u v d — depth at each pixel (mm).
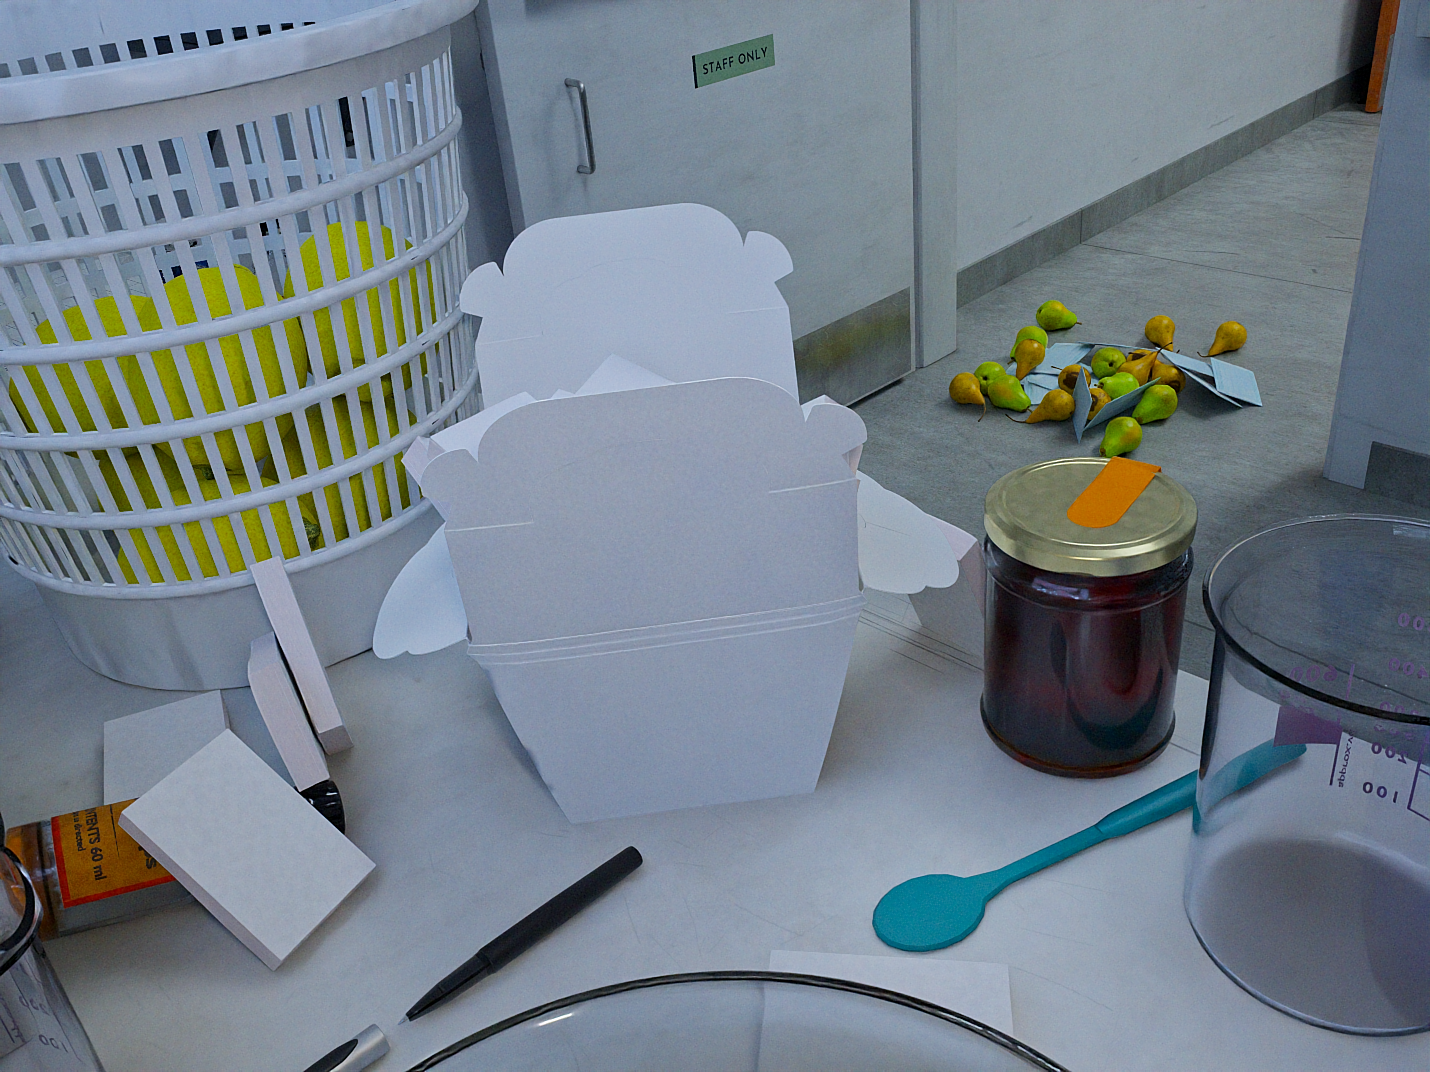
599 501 387
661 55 2211
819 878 455
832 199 2614
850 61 2525
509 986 427
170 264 702
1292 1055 378
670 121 2269
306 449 531
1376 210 2181
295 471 614
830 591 427
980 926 430
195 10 662
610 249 507
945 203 2908
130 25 658
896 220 2771
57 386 487
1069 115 3453
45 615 657
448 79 552
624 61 2163
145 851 446
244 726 562
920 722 522
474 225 2239
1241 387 2771
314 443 615
